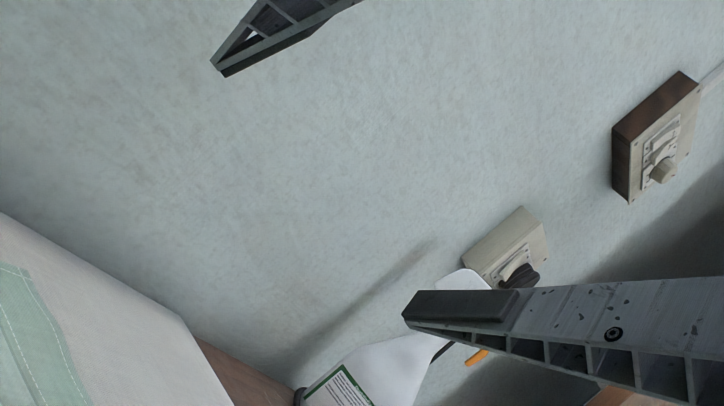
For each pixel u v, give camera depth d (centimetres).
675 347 12.1
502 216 80.5
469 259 80.6
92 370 33.6
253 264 58.2
